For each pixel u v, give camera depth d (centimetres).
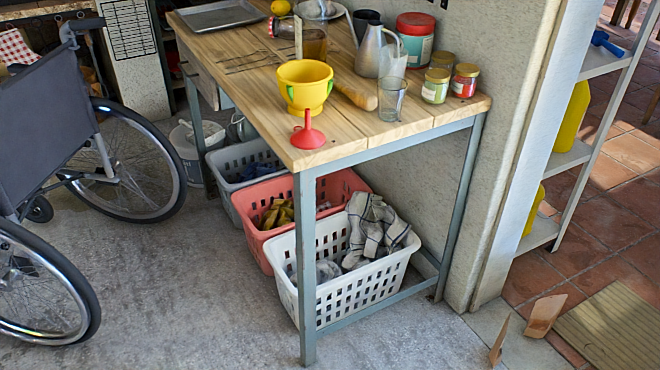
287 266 195.8
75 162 251.1
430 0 144.0
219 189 217.8
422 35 140.2
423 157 172.1
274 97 132.7
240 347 171.4
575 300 189.0
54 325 162.4
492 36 128.7
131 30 243.8
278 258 178.4
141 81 264.8
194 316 180.9
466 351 171.5
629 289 192.0
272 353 169.8
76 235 211.7
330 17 175.8
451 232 163.7
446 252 169.5
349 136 118.9
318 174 118.5
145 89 268.3
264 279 194.7
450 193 164.9
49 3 229.1
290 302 170.5
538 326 177.3
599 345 172.8
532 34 117.9
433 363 167.8
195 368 165.1
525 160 141.6
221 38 161.9
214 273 196.6
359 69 142.0
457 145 154.2
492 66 131.8
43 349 169.7
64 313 181.1
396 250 179.0
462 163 154.7
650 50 366.4
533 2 115.0
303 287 140.2
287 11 175.9
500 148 138.4
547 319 170.0
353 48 157.4
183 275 195.6
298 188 118.8
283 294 176.7
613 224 221.8
